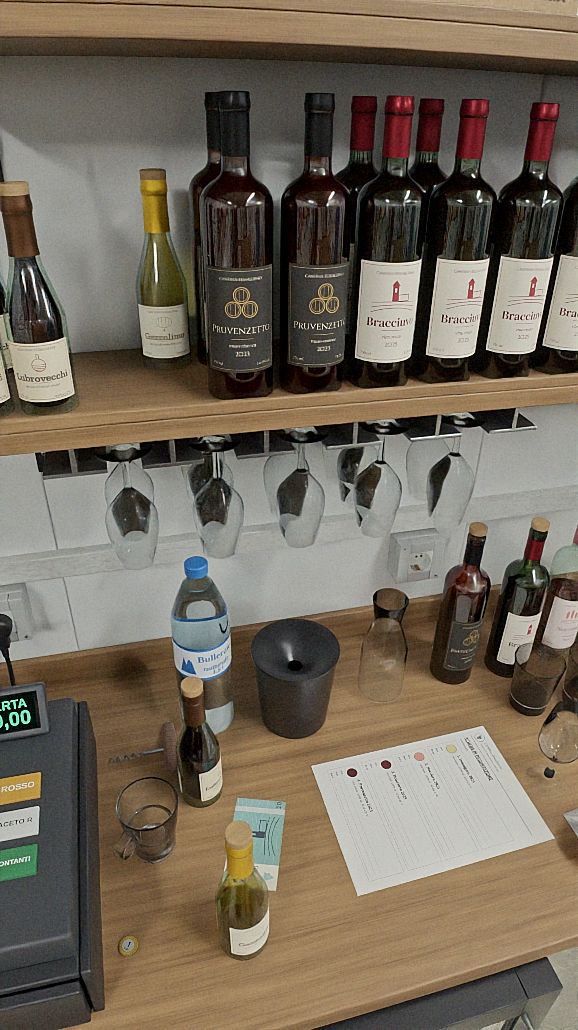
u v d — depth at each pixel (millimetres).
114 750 1038
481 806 965
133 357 863
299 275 691
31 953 660
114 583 1091
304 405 732
